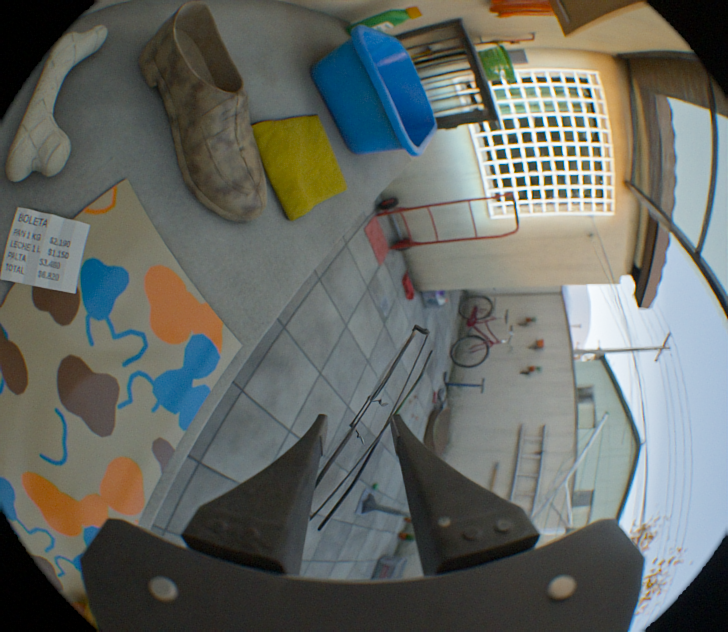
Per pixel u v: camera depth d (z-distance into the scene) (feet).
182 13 0.273
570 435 9.327
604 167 4.283
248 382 3.806
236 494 0.192
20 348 0.215
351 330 6.295
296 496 0.209
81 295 0.412
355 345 6.428
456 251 8.184
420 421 10.429
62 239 0.335
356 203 1.636
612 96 2.849
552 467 8.730
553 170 5.112
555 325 14.035
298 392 4.742
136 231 0.558
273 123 0.941
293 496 0.207
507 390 12.611
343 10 1.231
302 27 1.024
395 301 8.414
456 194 6.858
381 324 7.583
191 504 2.554
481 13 1.517
